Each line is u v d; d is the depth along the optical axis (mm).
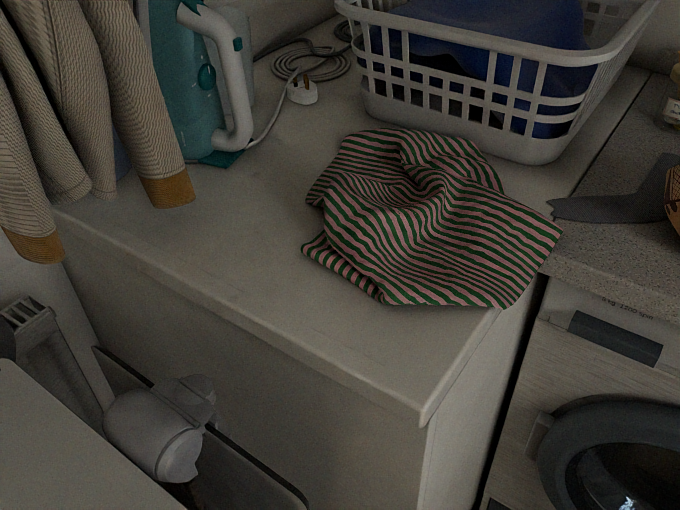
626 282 701
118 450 575
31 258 703
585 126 978
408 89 918
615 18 1087
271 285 709
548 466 1027
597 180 859
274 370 759
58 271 1015
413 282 677
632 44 998
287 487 572
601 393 916
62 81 583
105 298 984
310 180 877
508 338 853
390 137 903
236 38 797
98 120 631
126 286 895
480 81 831
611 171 876
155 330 932
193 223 805
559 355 922
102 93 619
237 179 884
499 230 751
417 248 747
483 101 852
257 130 995
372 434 701
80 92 597
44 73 582
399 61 891
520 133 862
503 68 836
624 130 965
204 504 660
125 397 602
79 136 638
